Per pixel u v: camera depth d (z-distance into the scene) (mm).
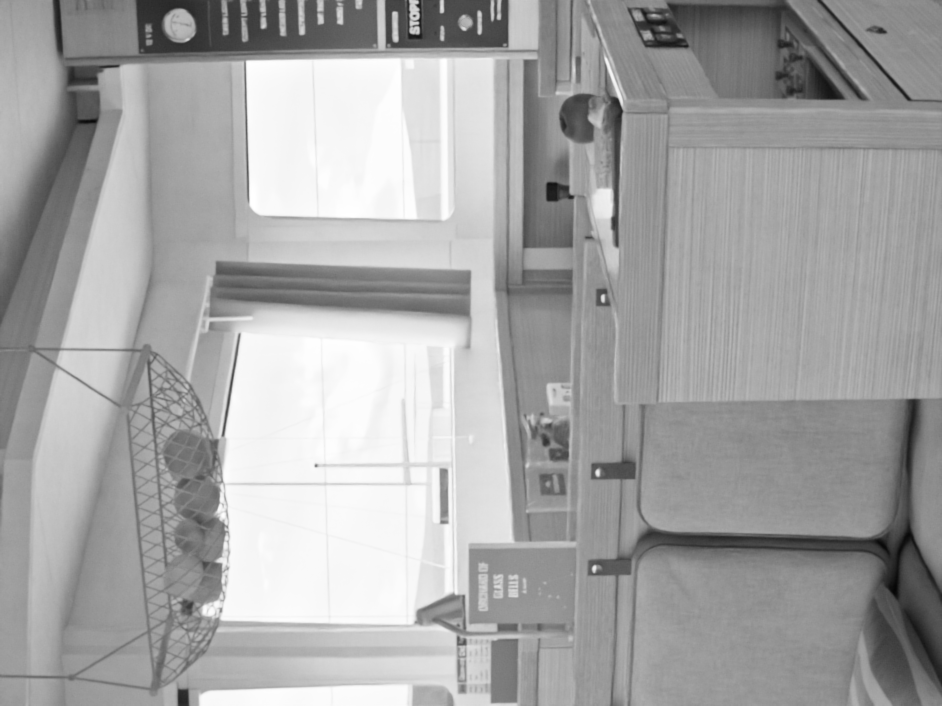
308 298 4319
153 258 4563
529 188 4514
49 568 3303
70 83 4094
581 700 2856
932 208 1958
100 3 3906
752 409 2547
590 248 2550
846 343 2022
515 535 3320
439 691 3942
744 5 2571
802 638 2694
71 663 3389
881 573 2650
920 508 2539
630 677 2772
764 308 2004
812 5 2403
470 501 3779
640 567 2685
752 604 2675
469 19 3929
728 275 1988
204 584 2835
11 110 3613
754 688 2742
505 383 3937
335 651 3394
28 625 3103
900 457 2576
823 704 2736
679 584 2674
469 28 3940
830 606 2665
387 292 4372
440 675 3407
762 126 1915
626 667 2851
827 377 2039
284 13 3924
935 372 2038
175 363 4218
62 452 3442
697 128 1916
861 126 1915
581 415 2655
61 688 3371
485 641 3141
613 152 2052
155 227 4576
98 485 3804
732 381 2040
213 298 4266
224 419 4051
